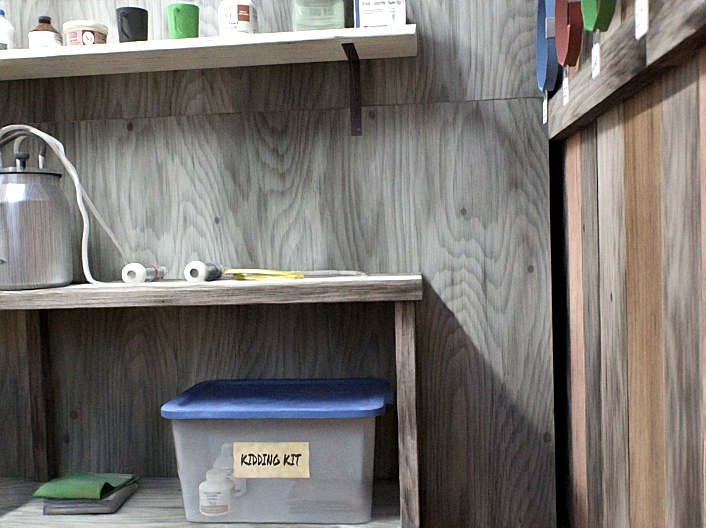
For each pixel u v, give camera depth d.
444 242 1.690
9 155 1.791
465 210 1.681
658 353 1.033
